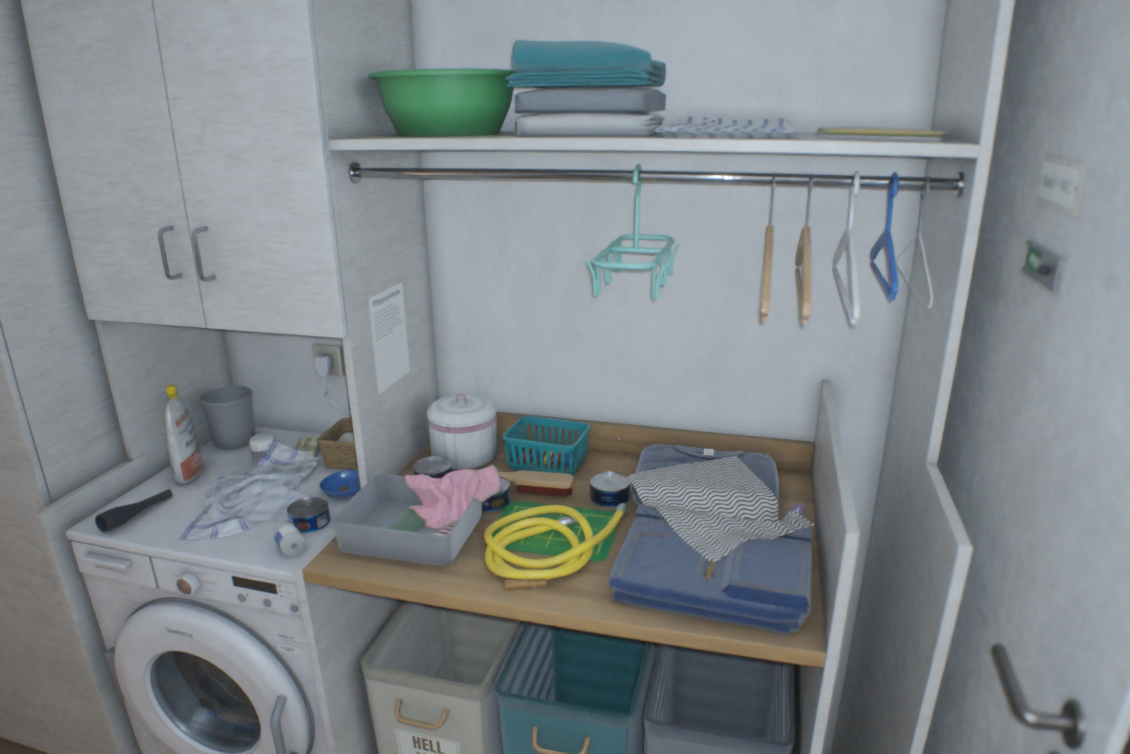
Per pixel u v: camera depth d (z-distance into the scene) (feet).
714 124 4.607
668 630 3.854
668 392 5.623
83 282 5.040
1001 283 3.755
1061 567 2.748
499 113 4.515
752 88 4.734
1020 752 2.930
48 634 5.552
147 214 4.702
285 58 4.097
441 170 4.409
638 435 5.740
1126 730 2.206
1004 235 3.757
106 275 4.965
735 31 4.640
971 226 3.570
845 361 5.200
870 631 5.180
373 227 4.875
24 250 4.699
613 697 6.209
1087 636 2.475
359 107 4.570
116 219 4.780
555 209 5.347
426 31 5.128
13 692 6.010
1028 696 2.921
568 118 4.127
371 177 4.548
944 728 4.010
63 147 4.691
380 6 4.691
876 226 4.836
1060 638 2.688
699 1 4.631
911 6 4.341
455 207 5.534
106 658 5.260
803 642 3.745
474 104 4.328
